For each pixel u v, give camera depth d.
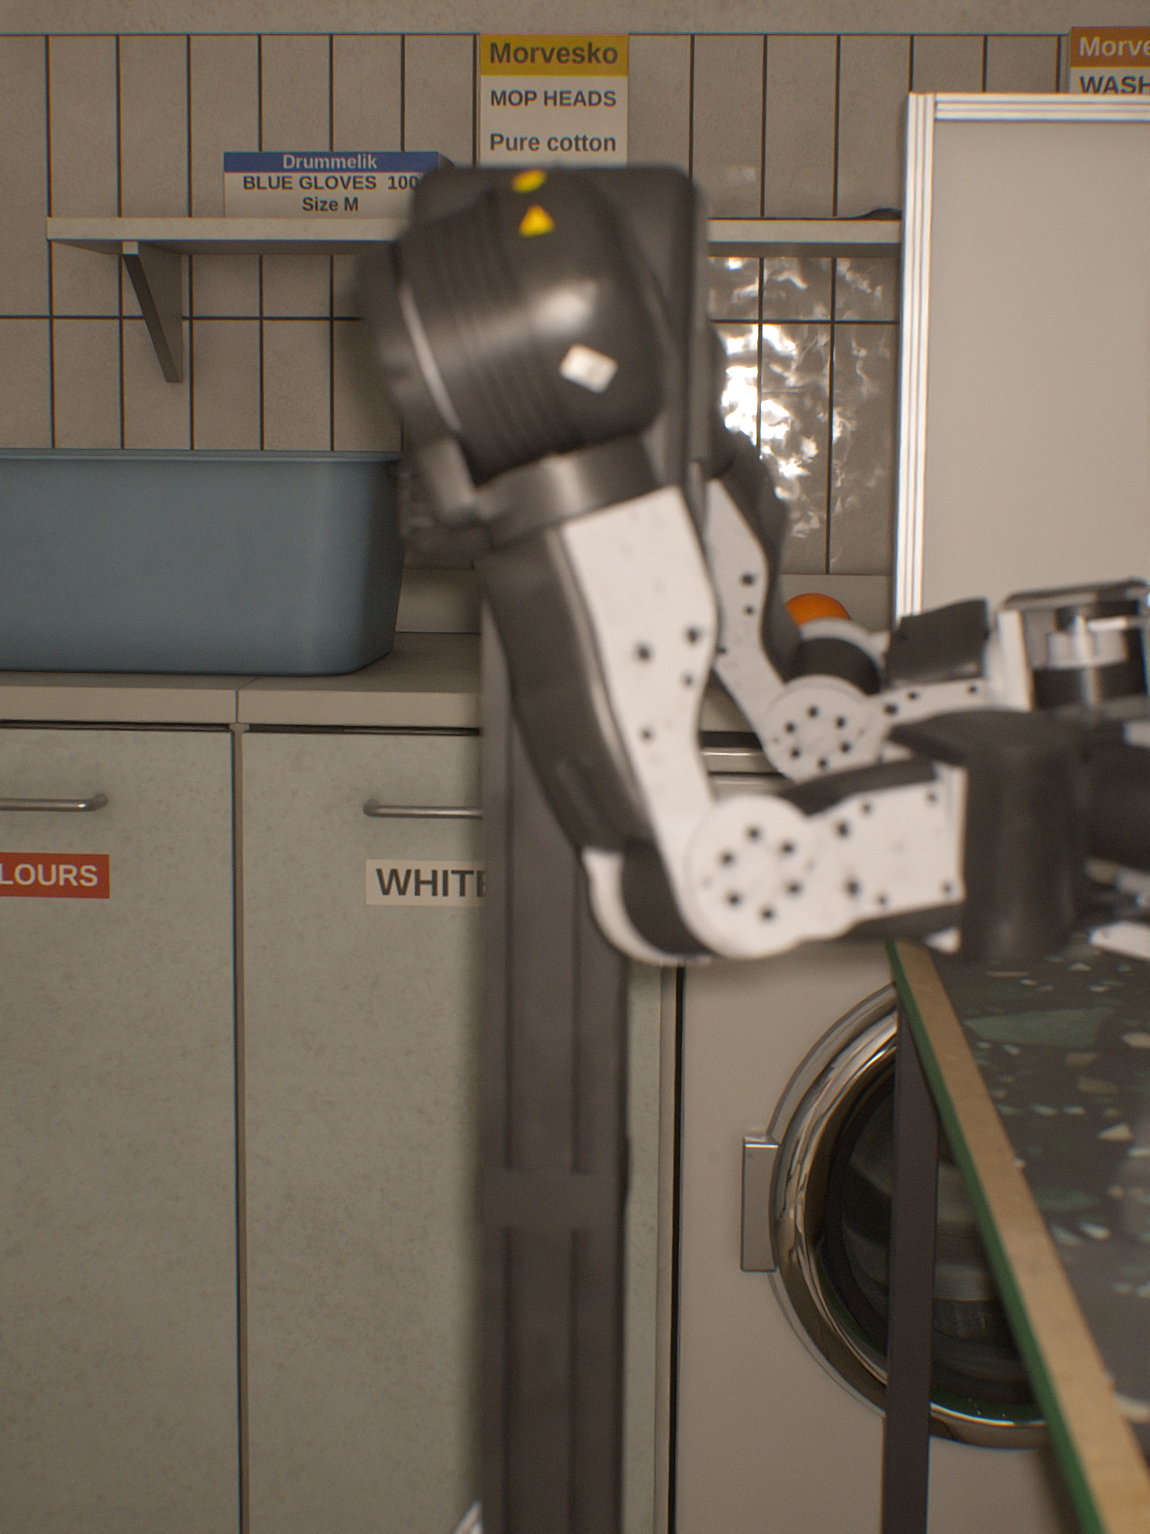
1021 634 1.285
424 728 2.804
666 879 0.936
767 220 2.496
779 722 1.298
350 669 2.345
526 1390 1.141
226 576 2.304
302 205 2.575
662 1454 2.307
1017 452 1.910
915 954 1.830
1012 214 1.887
